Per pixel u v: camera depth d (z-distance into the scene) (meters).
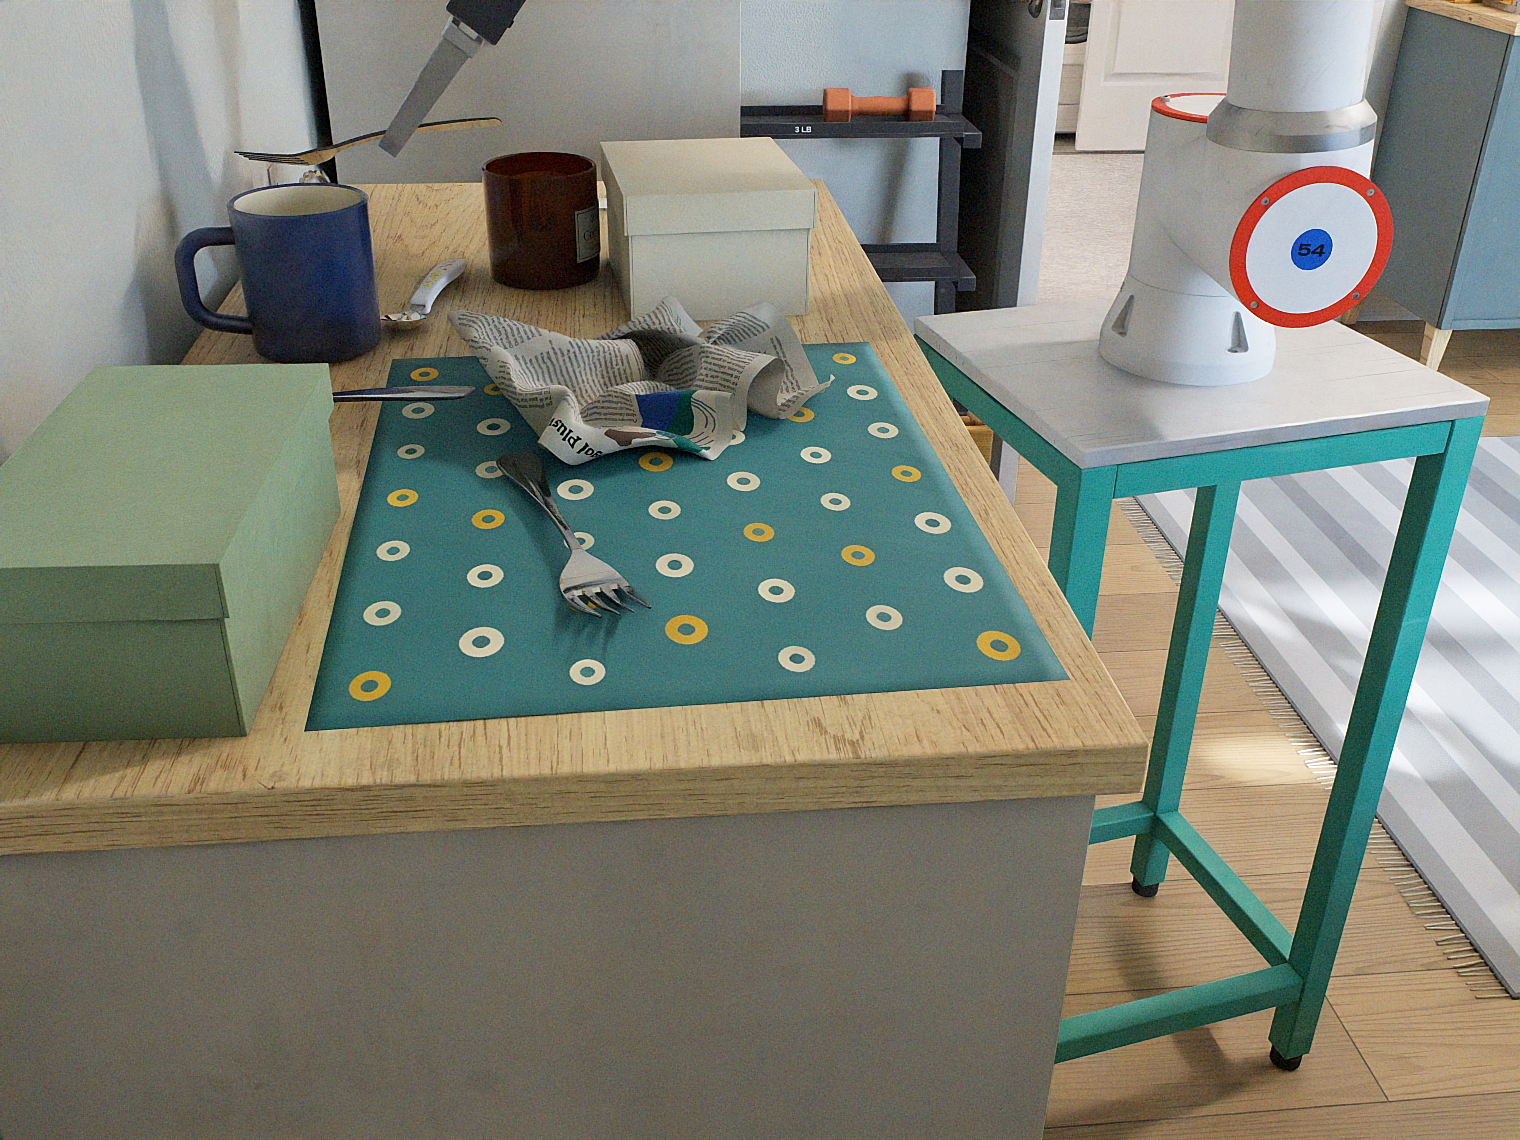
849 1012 0.608
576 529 0.690
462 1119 0.615
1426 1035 1.603
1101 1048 1.435
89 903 0.539
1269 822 1.930
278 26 1.264
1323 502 2.783
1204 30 5.221
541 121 1.414
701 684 0.573
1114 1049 1.580
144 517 0.529
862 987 0.602
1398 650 1.294
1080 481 1.093
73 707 0.527
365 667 0.581
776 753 0.533
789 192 0.925
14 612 0.503
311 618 0.614
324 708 0.555
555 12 1.367
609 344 0.822
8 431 0.667
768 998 0.599
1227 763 2.045
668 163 0.985
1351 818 1.385
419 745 0.535
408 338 0.921
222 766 0.522
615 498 0.720
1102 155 5.392
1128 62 5.248
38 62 0.720
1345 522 2.708
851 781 0.536
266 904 0.548
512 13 0.974
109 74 0.824
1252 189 1.011
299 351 0.866
